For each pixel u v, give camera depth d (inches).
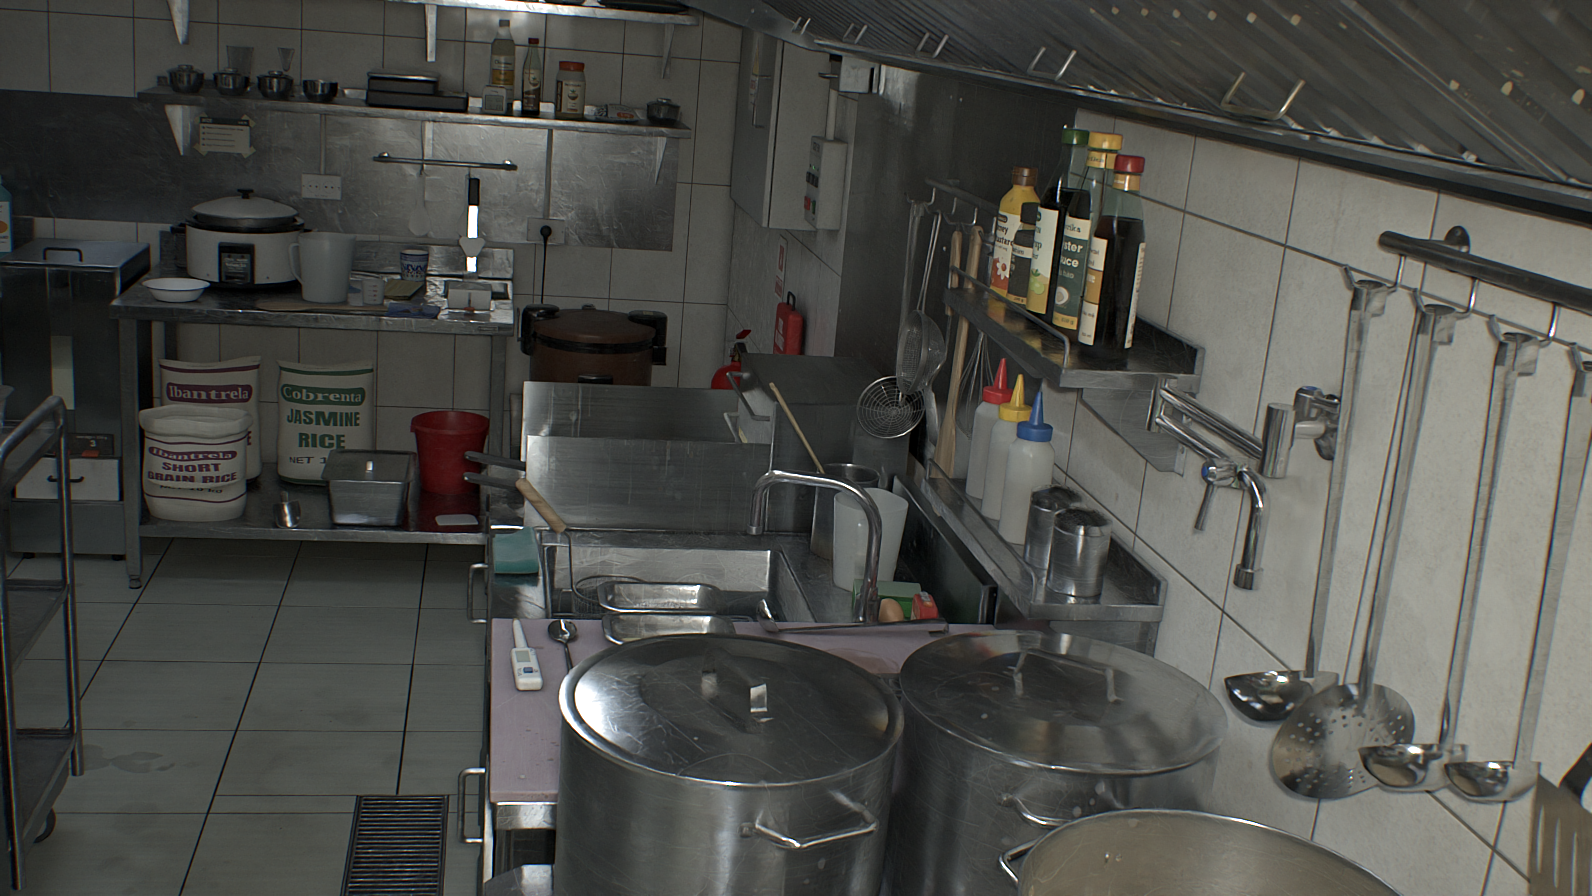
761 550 110.32
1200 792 57.47
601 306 205.29
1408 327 53.74
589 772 53.89
